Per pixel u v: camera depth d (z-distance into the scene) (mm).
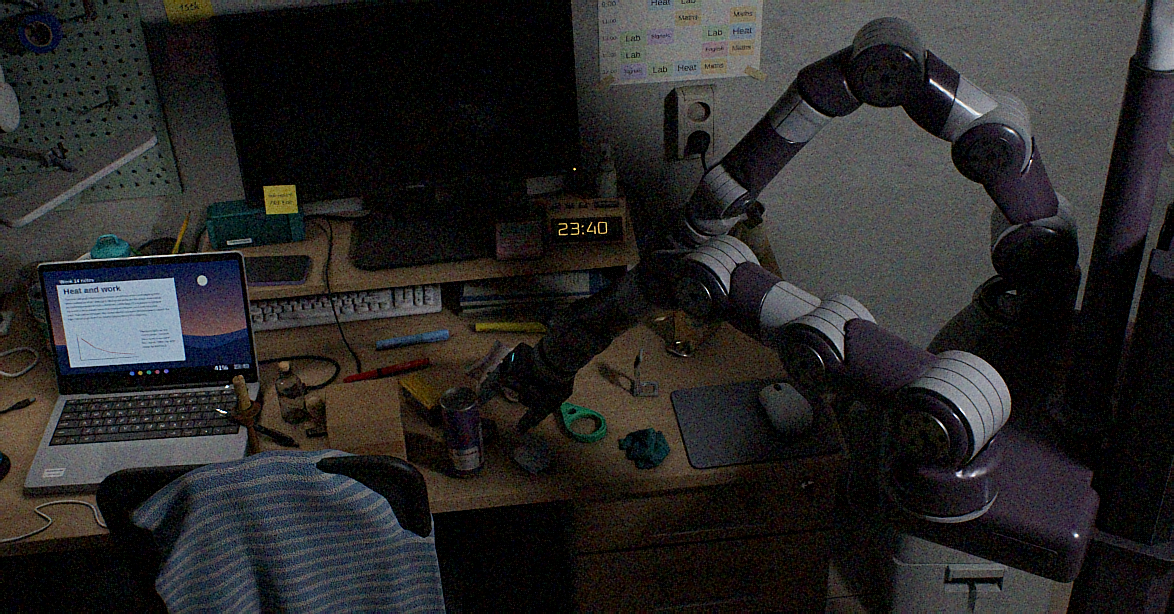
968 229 2620
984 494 1563
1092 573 1682
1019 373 1773
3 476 2094
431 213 2392
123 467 2077
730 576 2197
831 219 2579
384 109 2212
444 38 2165
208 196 2434
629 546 2139
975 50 2406
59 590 2912
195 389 2218
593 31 2322
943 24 2372
